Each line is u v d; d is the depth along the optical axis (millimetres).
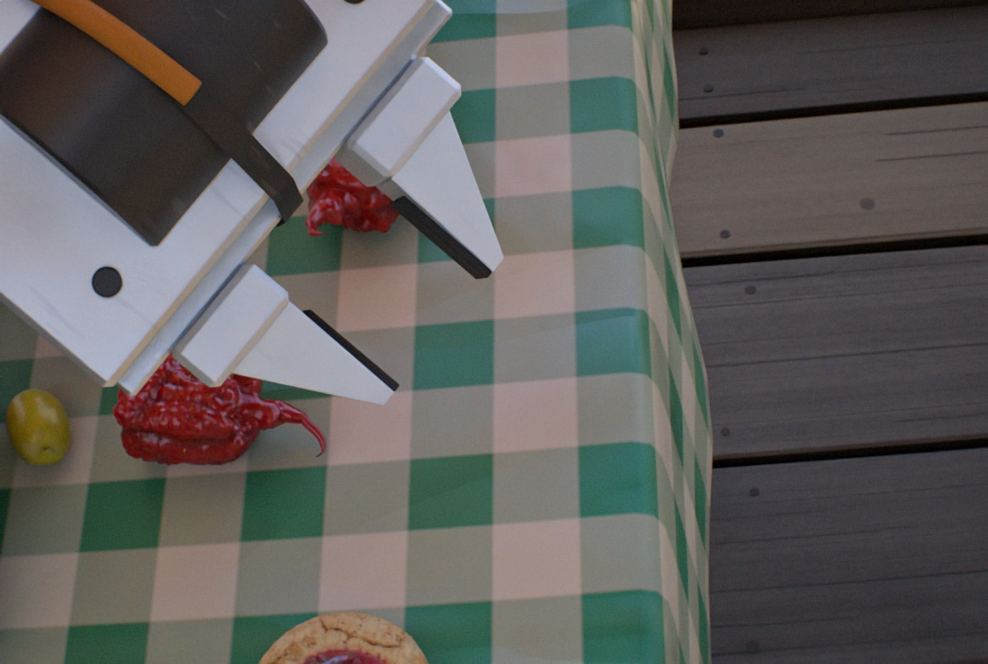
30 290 391
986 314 1524
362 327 637
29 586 594
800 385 1508
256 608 579
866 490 1444
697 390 707
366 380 425
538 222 653
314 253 658
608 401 606
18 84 375
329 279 651
